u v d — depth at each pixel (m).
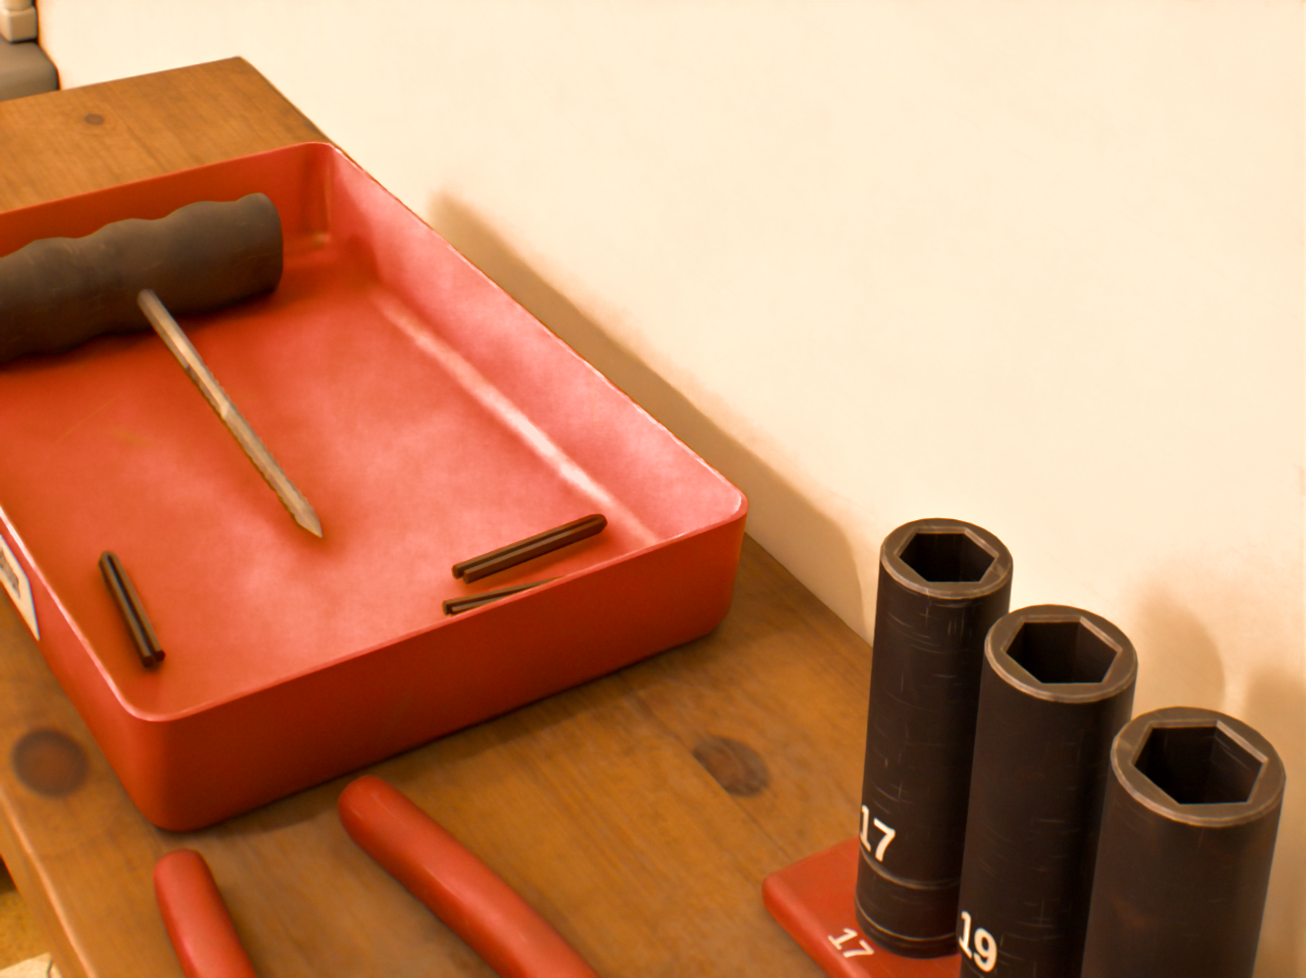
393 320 0.707
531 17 0.689
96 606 0.559
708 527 0.561
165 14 0.971
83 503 0.599
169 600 0.565
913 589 0.441
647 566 0.552
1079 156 0.494
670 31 0.624
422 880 0.473
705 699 0.556
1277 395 0.455
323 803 0.506
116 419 0.639
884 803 0.460
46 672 0.536
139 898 0.471
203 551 0.586
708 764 0.534
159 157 0.802
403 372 0.680
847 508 0.588
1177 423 0.481
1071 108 0.494
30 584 0.524
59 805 0.493
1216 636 0.480
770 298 0.603
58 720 0.520
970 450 0.541
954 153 0.529
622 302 0.669
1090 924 0.410
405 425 0.653
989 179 0.520
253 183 0.730
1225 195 0.459
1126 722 0.424
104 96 0.846
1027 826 0.423
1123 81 0.479
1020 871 0.426
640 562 0.549
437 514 0.614
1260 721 0.472
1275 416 0.456
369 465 0.632
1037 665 0.438
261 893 0.477
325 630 0.561
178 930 0.447
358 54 0.801
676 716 0.549
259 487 0.616
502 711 0.539
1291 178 0.443
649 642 0.562
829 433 0.589
